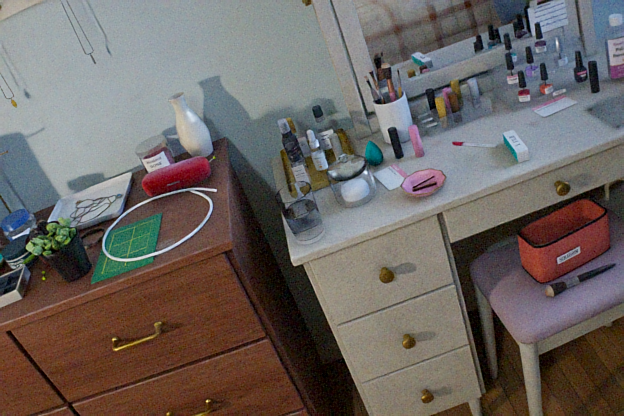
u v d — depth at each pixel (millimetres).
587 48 1413
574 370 1581
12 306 1143
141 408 1277
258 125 1505
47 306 1099
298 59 1435
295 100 1486
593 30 1392
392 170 1284
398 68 1313
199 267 1116
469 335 1355
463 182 1159
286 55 1426
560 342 1259
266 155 1548
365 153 1320
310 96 1486
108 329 1159
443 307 1277
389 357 1328
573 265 1270
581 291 1228
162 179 1306
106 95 1411
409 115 1352
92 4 1303
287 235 1214
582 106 1242
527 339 1213
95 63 1334
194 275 1124
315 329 1860
